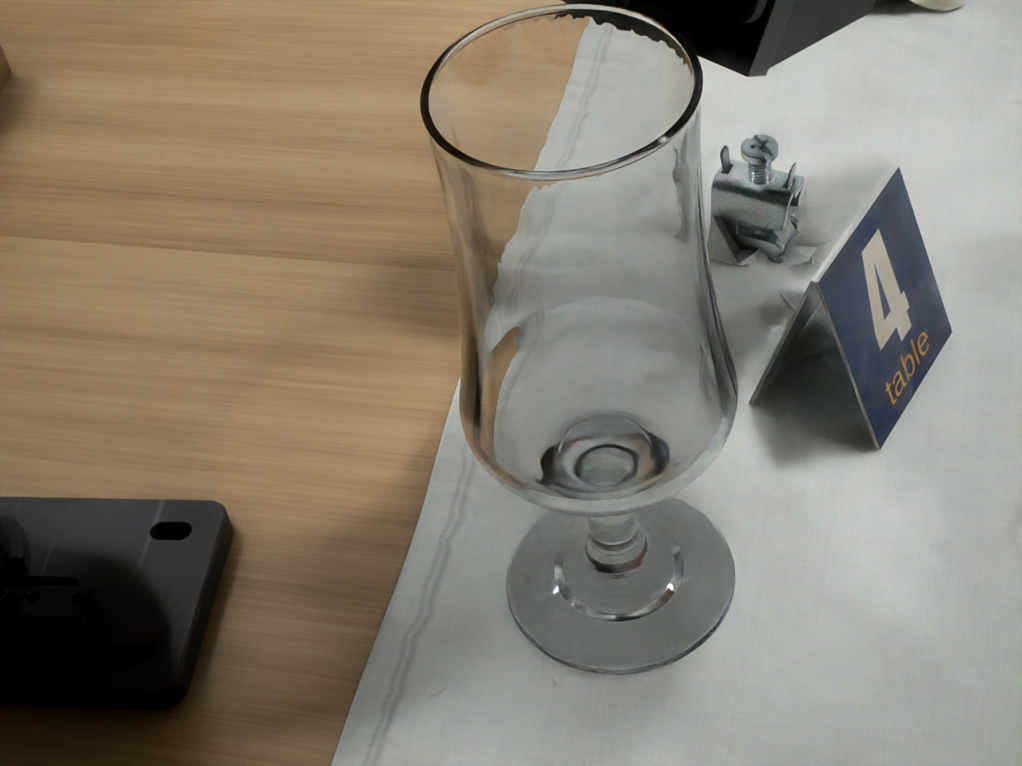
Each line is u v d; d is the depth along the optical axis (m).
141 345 0.634
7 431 0.611
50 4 0.800
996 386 0.574
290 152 0.704
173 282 0.656
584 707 0.506
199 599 0.537
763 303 0.607
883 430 0.560
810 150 0.668
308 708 0.517
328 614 0.540
